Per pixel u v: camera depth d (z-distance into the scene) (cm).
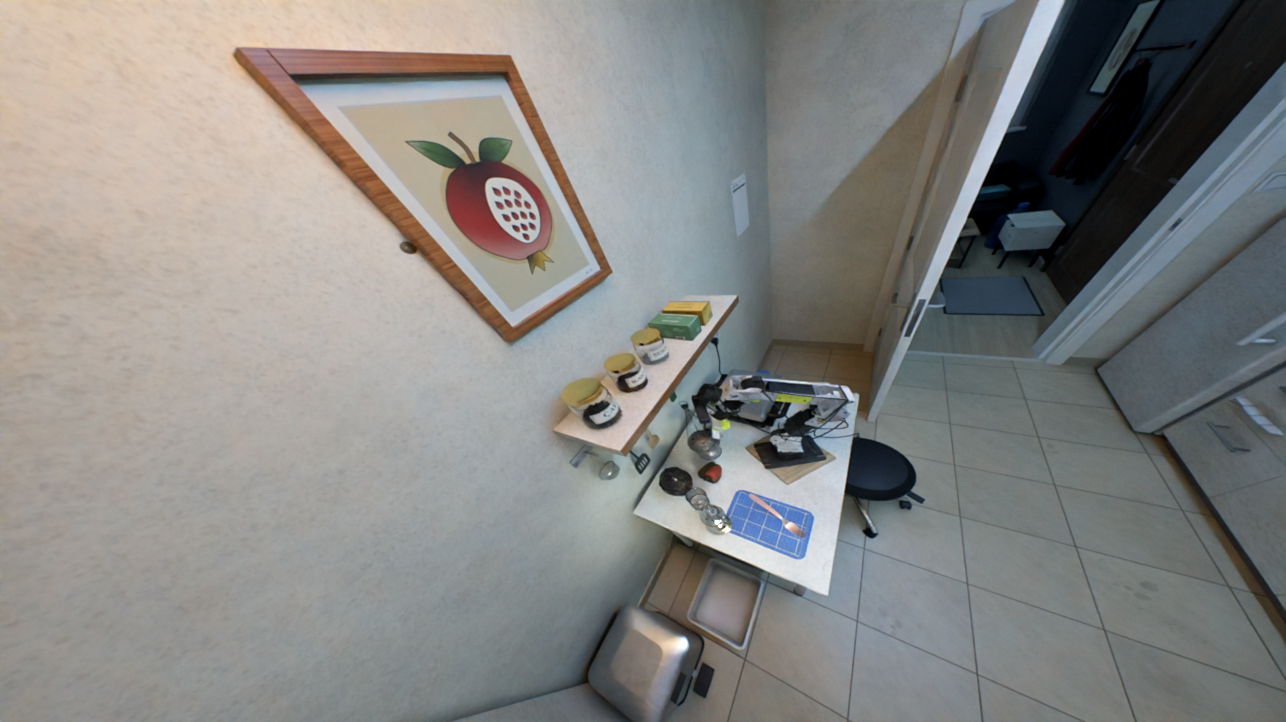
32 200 24.4
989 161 84.4
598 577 106.5
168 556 32.9
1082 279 220.5
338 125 36.5
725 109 117.9
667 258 103.9
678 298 115.7
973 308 252.6
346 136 37.2
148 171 28.0
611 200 77.1
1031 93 301.8
